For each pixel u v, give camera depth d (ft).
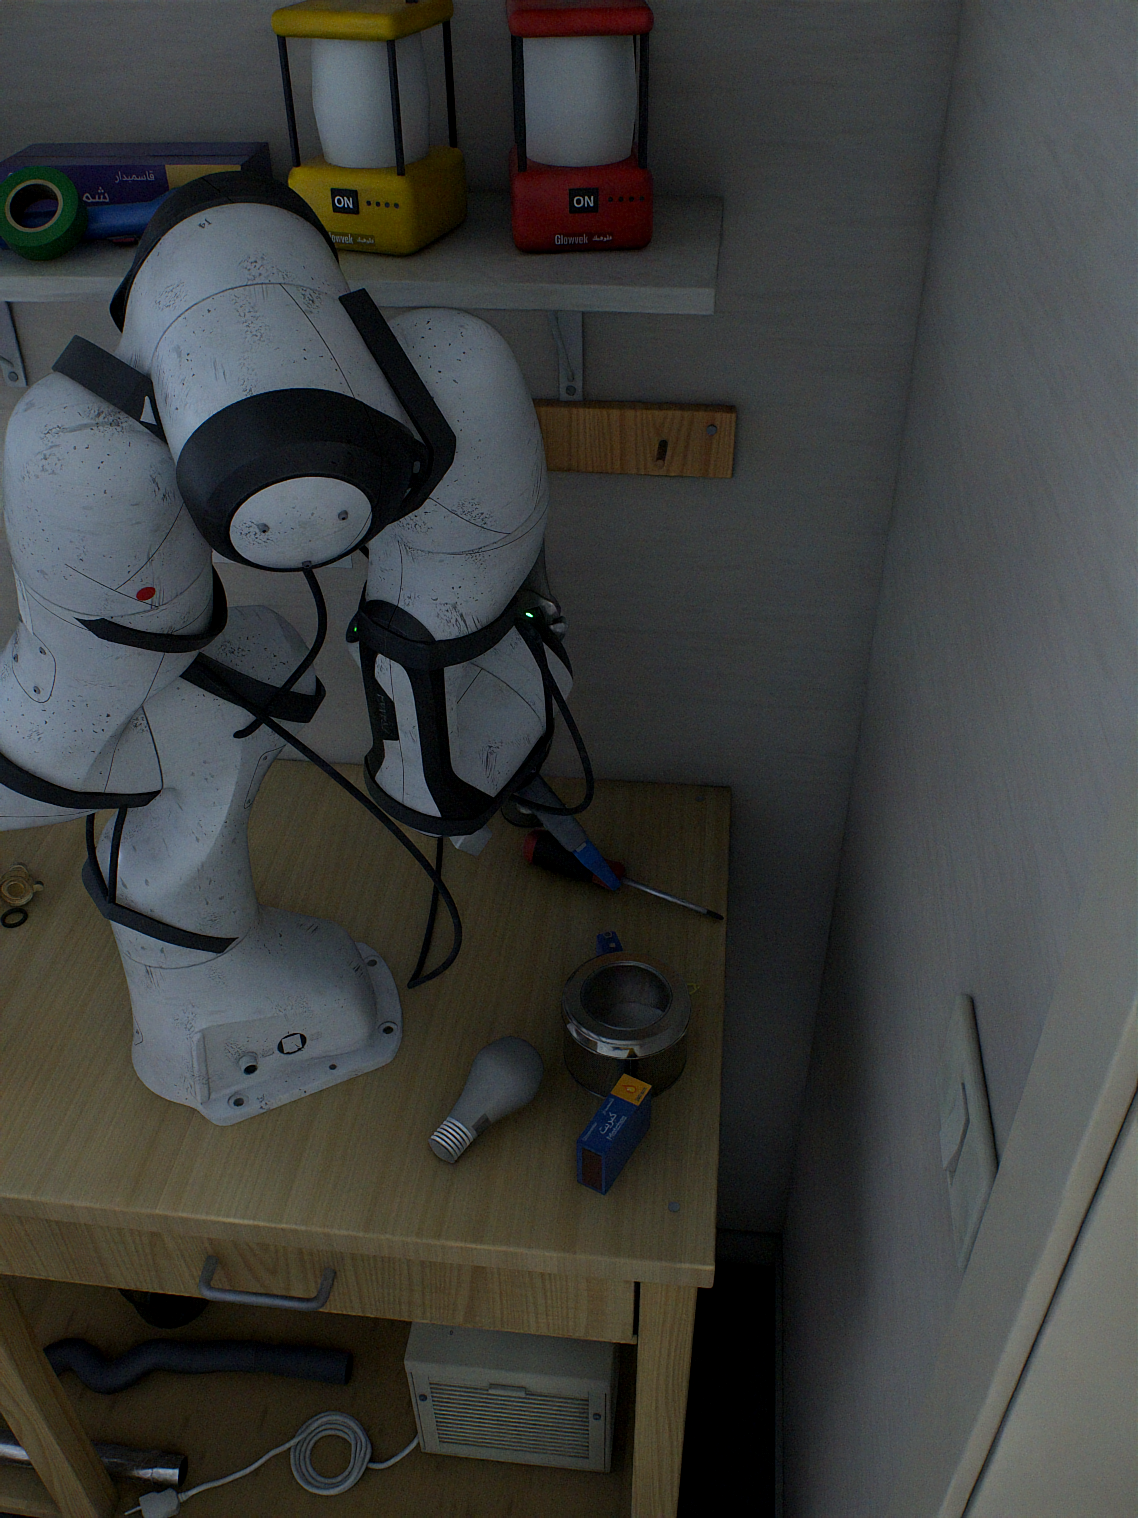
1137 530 1.565
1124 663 1.588
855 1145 3.756
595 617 4.162
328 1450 5.039
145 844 3.107
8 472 2.190
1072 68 1.969
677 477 3.842
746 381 3.643
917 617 3.224
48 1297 5.551
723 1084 5.458
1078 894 1.724
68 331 3.776
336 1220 3.204
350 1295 3.492
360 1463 4.948
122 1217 3.256
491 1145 3.372
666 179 3.343
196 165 3.119
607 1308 3.384
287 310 2.033
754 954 4.980
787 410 3.680
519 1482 4.937
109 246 3.099
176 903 3.116
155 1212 3.228
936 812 2.808
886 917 3.443
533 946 3.923
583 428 3.716
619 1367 5.239
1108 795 1.621
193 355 2.016
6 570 4.308
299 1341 5.393
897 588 3.603
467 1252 3.166
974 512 2.578
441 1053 3.610
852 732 4.315
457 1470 4.975
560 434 3.735
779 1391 5.466
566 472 3.872
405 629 2.651
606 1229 3.177
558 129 2.849
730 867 4.730
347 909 4.055
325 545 2.075
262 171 3.257
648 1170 3.306
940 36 3.072
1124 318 1.657
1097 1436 1.882
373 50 2.772
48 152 3.261
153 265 2.153
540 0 2.773
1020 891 2.036
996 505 2.377
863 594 4.003
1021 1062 1.961
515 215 2.928
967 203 2.824
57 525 2.188
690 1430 5.570
